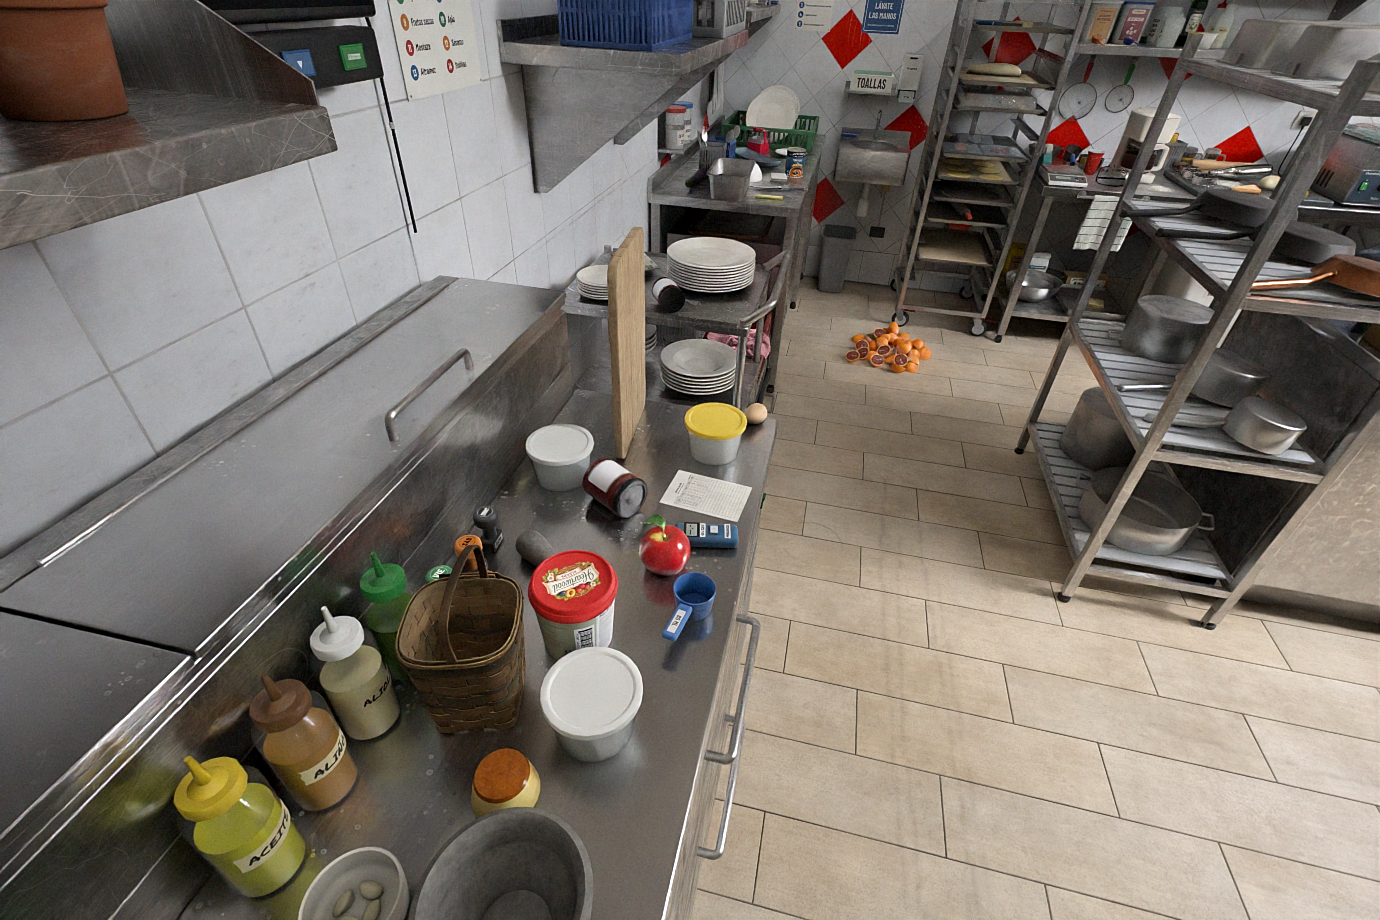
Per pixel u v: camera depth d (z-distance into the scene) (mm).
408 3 1153
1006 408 3136
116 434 790
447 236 1383
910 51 3610
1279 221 1418
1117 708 1843
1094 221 3175
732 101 3947
